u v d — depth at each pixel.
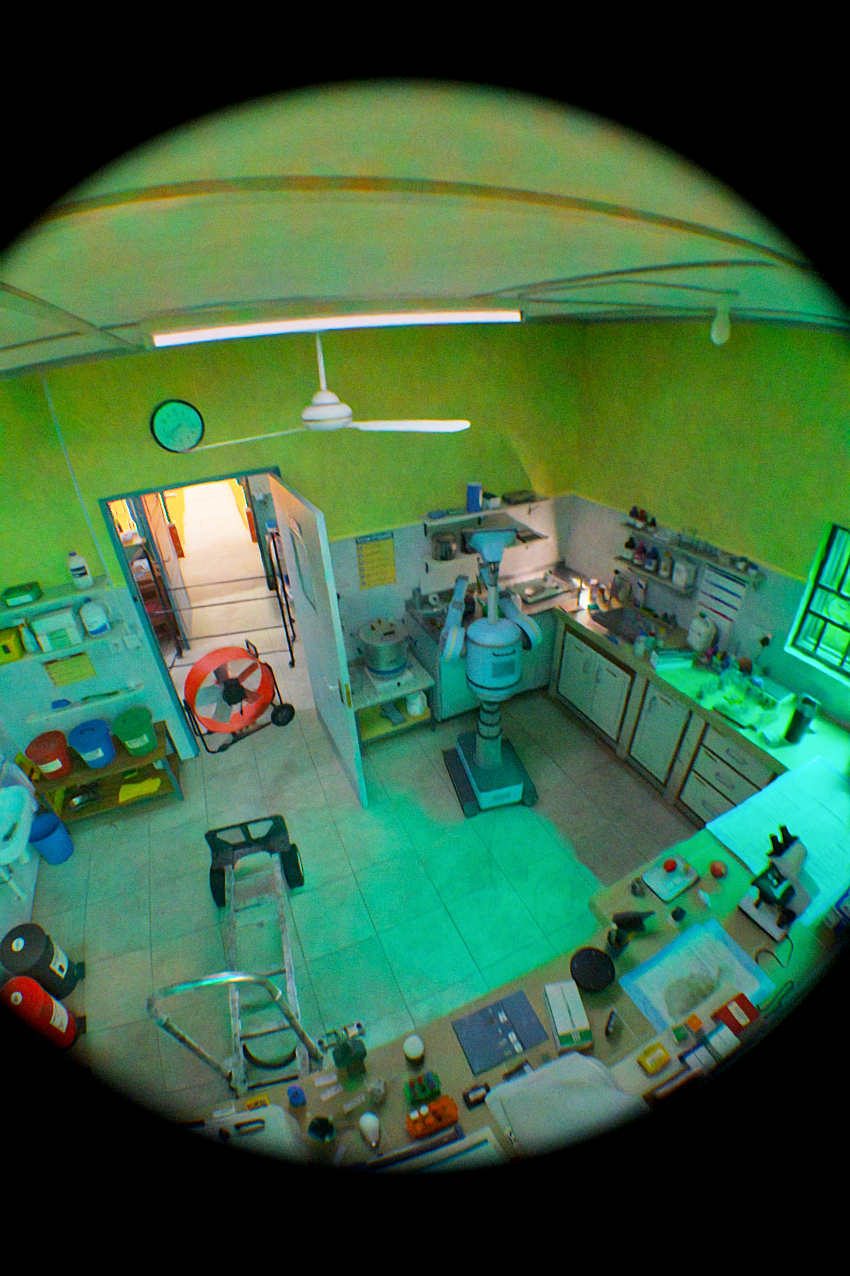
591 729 3.661
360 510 3.312
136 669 3.182
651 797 3.090
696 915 1.599
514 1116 0.797
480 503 3.450
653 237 0.638
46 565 2.671
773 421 2.318
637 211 0.495
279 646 5.018
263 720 4.024
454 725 3.829
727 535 2.775
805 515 2.299
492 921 2.484
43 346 1.423
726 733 2.444
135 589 2.962
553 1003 1.345
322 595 2.480
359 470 3.181
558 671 3.876
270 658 4.833
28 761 3.079
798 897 1.387
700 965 1.439
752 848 1.789
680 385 2.781
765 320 2.144
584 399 3.567
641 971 1.458
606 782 3.235
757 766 2.347
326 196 0.403
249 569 6.861
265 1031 1.849
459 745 3.326
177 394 2.556
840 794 1.941
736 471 2.607
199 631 5.401
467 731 3.762
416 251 0.757
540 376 3.372
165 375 2.488
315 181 0.376
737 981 1.363
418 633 3.696
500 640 2.540
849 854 1.674
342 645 2.523
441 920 2.510
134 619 3.026
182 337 1.212
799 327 1.991
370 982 2.249
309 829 3.073
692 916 1.599
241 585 6.404
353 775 3.153
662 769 3.027
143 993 2.193
